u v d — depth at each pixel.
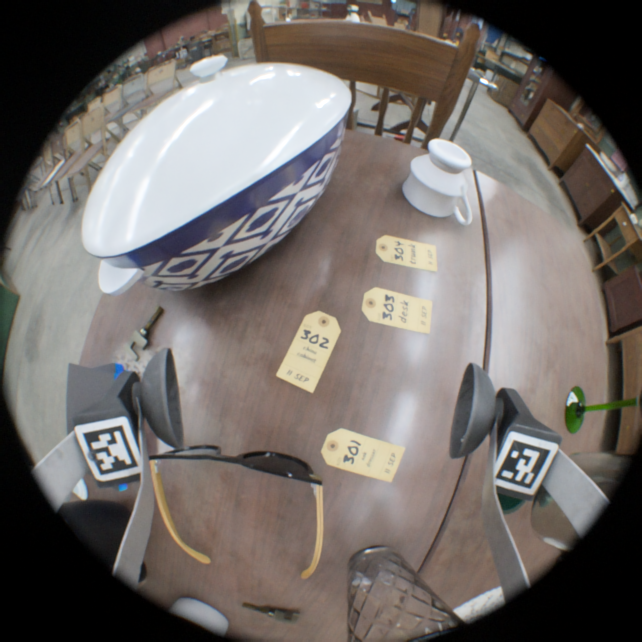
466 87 2.589
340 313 0.229
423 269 0.248
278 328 0.222
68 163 0.895
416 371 0.214
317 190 0.185
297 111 0.123
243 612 0.109
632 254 0.842
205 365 0.208
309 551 0.154
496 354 0.221
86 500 0.097
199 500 0.164
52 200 1.301
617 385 0.921
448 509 0.173
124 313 0.219
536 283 0.256
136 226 0.098
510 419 0.062
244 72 0.121
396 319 0.228
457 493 0.177
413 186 0.260
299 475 0.141
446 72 0.200
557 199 1.522
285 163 0.121
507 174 1.498
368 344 0.220
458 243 0.263
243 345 0.215
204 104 0.103
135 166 0.096
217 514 0.161
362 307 0.230
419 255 0.253
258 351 0.214
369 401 0.204
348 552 0.155
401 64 0.216
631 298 0.800
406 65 0.215
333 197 0.275
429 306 0.232
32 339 0.852
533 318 0.238
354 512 0.171
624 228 0.764
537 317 0.239
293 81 0.128
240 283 0.234
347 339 0.221
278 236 0.183
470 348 0.222
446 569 0.140
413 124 0.341
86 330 0.928
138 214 0.098
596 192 1.037
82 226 0.104
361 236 0.257
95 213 0.098
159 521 0.147
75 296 0.988
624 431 0.573
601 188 0.959
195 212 0.106
